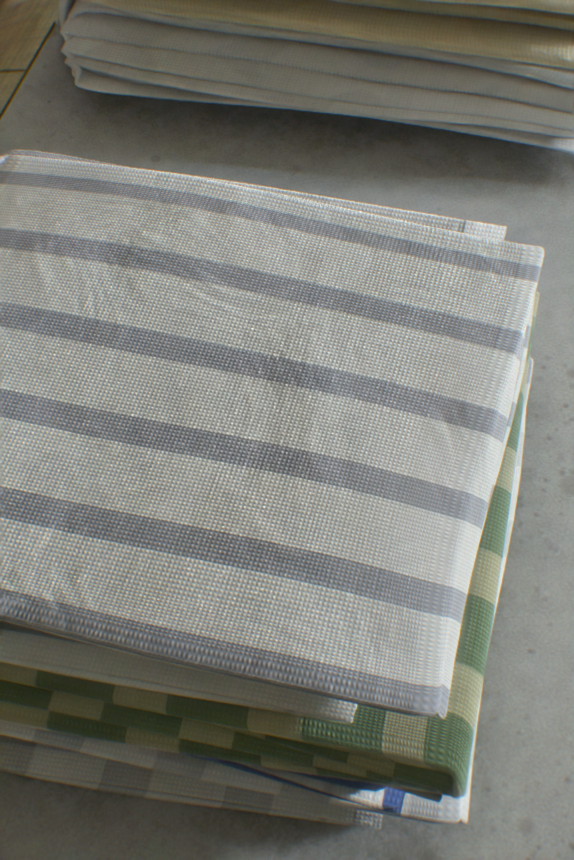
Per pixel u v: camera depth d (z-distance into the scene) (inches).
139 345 15.59
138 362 15.45
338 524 14.09
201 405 15.08
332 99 20.78
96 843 14.56
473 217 20.26
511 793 14.81
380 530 14.08
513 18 19.77
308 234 16.66
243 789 14.73
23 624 13.49
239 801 14.65
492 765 15.01
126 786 14.82
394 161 21.04
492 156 21.07
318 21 20.10
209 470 14.53
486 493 14.68
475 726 14.86
